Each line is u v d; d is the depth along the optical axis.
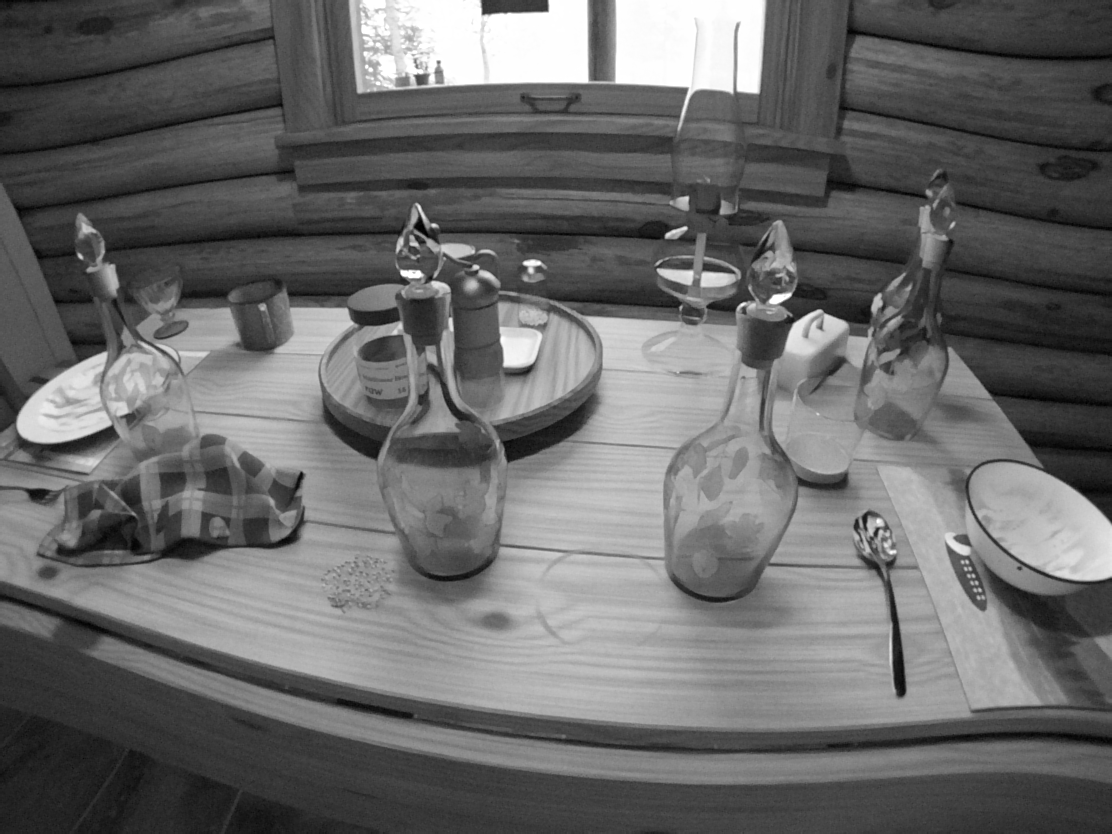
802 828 0.406
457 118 1.045
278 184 1.180
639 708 0.371
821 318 0.714
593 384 0.641
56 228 1.284
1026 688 0.337
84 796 0.871
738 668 0.392
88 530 0.454
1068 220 0.961
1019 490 0.473
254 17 0.950
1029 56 0.830
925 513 0.503
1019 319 1.091
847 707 0.355
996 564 0.398
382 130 1.031
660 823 0.410
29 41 1.008
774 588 0.451
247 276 1.308
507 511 0.533
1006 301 1.079
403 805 0.467
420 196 1.152
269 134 1.103
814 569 0.464
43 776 0.896
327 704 0.398
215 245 1.291
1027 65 0.823
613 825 0.423
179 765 0.583
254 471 0.532
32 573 0.443
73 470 0.569
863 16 0.828
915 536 0.480
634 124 0.972
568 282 1.230
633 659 0.404
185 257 1.305
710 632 0.420
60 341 1.471
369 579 0.463
